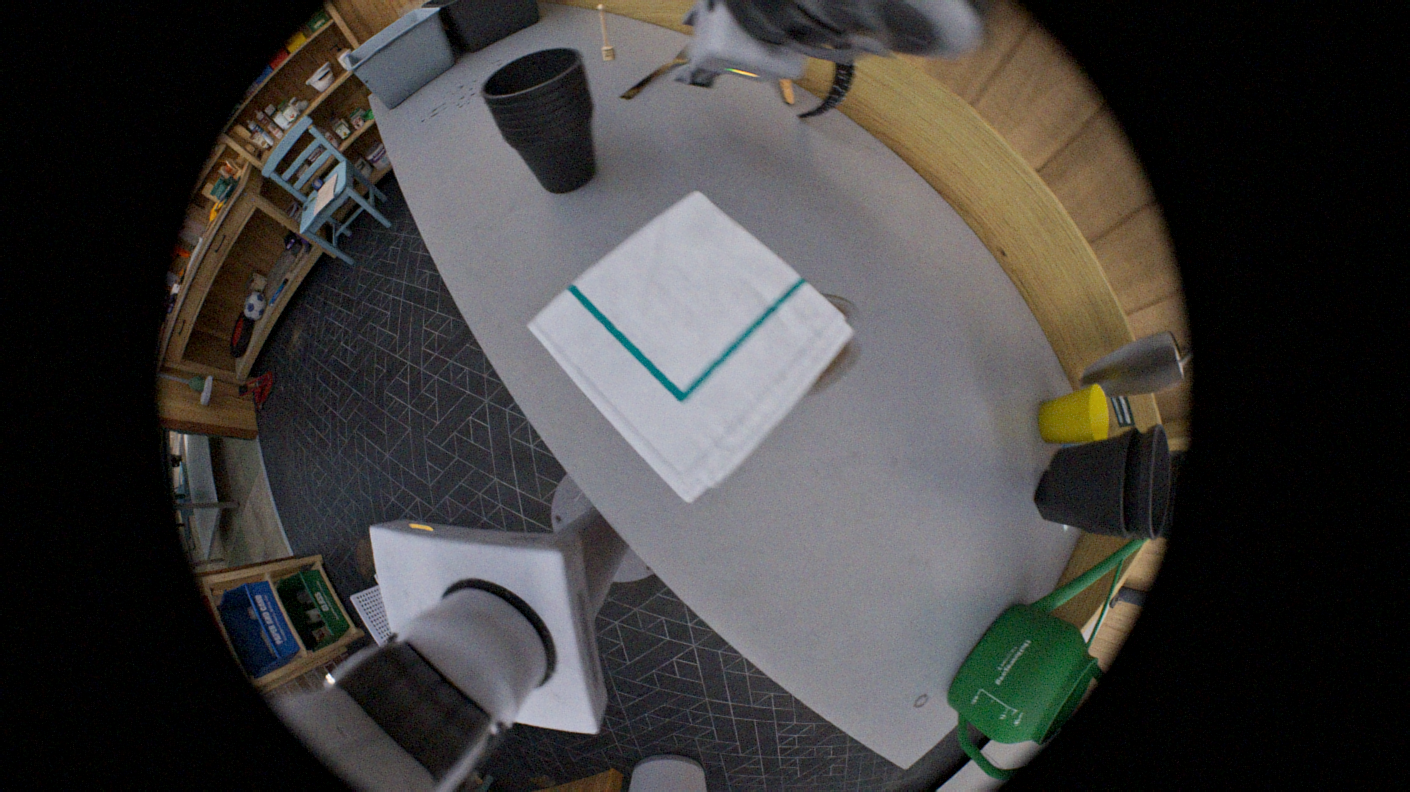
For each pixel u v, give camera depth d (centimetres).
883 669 22.0
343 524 111.2
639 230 30.7
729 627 23.8
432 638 19.1
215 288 81.9
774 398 27.1
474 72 40.4
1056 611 18.5
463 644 20.2
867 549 24.8
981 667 18.0
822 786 80.5
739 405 27.0
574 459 26.8
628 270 29.3
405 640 17.5
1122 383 15.7
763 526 25.6
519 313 29.2
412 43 29.9
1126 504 8.0
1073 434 20.3
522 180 32.6
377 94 34.3
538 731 93.0
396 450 119.2
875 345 28.3
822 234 30.6
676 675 101.5
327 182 98.5
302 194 95.1
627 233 30.6
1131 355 13.6
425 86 41.2
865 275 29.7
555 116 20.9
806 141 33.5
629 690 99.9
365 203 118.3
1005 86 15.8
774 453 26.7
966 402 27.1
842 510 25.6
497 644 22.2
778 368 27.5
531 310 29.3
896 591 23.8
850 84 24.5
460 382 124.7
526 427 121.1
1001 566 23.3
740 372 27.4
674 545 25.4
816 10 6.1
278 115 55.2
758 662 23.0
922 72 20.8
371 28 66.2
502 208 31.8
